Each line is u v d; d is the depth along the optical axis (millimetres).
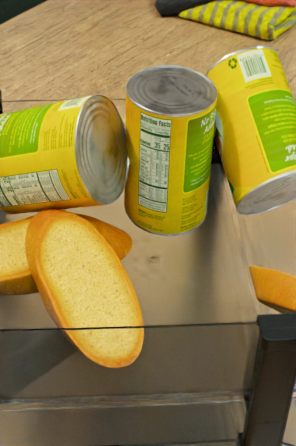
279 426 480
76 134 519
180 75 585
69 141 521
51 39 1370
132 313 490
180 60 1328
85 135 530
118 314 487
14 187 558
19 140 547
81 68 1286
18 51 1327
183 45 1377
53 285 496
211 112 556
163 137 548
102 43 1366
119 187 570
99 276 507
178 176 568
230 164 576
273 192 580
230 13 1424
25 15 1451
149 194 580
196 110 544
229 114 572
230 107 571
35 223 545
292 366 448
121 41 1376
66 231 530
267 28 1389
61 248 519
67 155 523
